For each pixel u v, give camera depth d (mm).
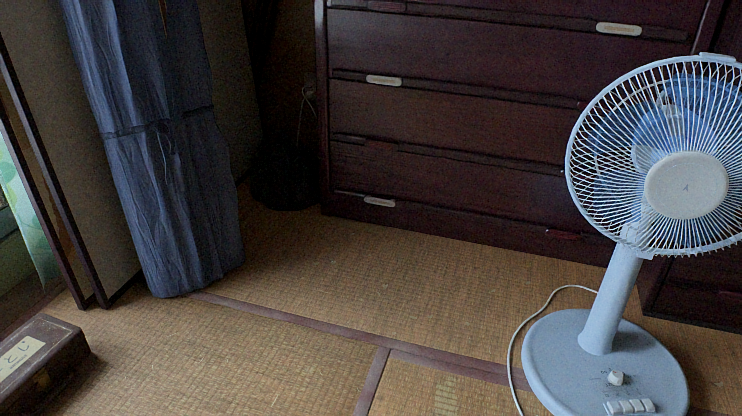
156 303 1203
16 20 879
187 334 1122
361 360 1075
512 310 1220
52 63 963
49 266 1225
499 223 1372
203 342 1103
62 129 1004
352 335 1135
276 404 974
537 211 1337
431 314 1201
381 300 1238
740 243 1058
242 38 1616
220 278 1265
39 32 927
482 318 1194
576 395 959
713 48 1032
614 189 729
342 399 989
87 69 946
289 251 1396
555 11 1077
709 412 971
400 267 1351
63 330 1017
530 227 1351
